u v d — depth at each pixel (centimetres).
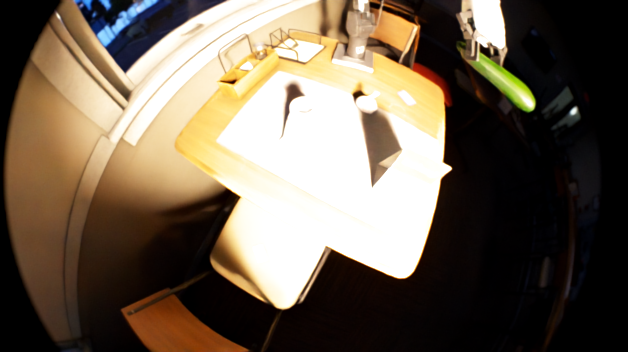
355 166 38.3
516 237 86.8
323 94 45.9
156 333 18.4
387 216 34.3
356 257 31.9
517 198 103.1
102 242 26.1
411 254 31.3
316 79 48.4
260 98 45.8
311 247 58.8
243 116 43.6
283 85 47.4
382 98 45.9
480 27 9.3
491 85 60.0
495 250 87.8
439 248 96.6
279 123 42.4
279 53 53.4
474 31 10.7
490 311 63.5
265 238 58.9
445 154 122.8
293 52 53.4
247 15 38.6
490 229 96.1
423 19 93.3
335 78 48.7
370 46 172.6
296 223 34.5
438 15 151.8
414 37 65.7
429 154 39.4
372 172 37.7
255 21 46.5
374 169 38.0
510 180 112.1
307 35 60.3
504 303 60.5
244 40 50.5
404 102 45.7
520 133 45.9
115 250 31.9
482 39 12.2
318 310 87.3
